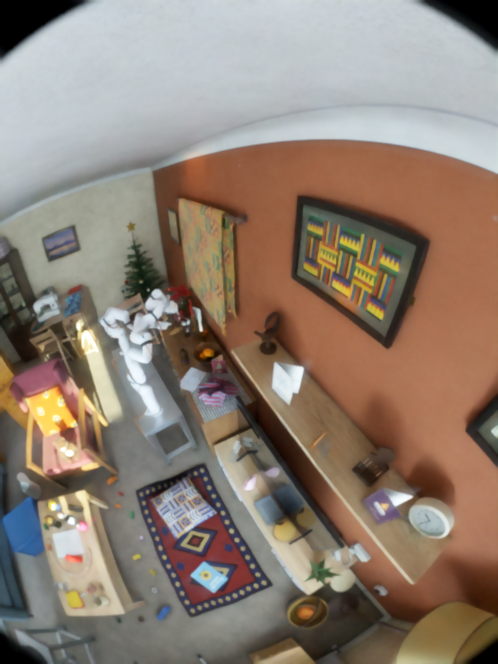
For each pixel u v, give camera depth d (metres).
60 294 3.051
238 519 1.674
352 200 0.510
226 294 1.524
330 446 0.749
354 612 0.790
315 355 0.915
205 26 0.069
